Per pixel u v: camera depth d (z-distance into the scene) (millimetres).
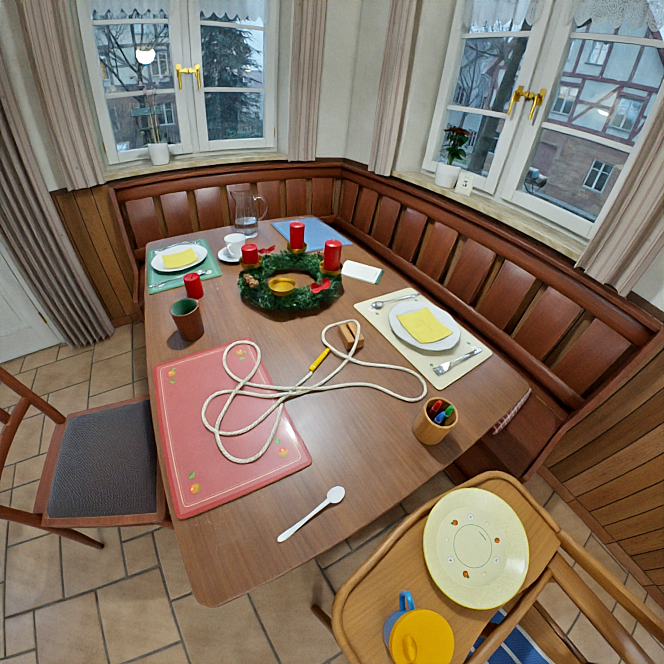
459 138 1058
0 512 365
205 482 396
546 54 700
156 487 603
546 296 902
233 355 613
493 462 832
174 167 1237
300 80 1225
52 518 471
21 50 556
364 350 674
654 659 451
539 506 389
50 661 405
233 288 821
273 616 685
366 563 327
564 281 827
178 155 1367
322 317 755
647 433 679
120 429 687
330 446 480
